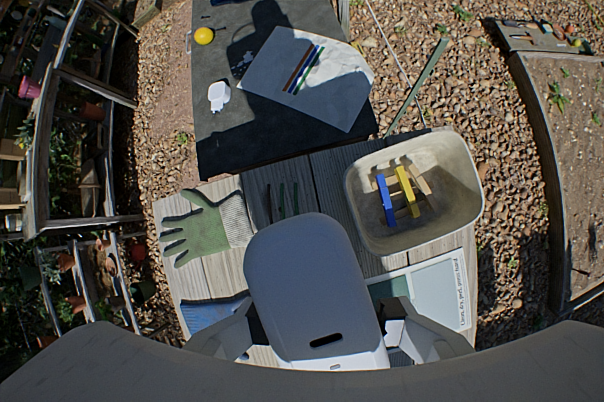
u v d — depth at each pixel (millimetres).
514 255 778
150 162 1383
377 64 963
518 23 596
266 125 488
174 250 359
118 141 1502
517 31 608
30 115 666
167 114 1316
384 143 286
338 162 292
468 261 243
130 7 1475
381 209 274
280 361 68
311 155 302
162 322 1401
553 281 656
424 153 256
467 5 765
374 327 67
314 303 69
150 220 1391
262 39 488
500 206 801
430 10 840
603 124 452
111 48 1210
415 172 238
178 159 1288
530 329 718
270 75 482
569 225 596
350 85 433
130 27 1413
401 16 900
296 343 67
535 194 731
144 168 1403
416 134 261
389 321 71
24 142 587
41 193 664
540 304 709
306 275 71
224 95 489
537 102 624
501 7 677
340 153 291
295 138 470
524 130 740
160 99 1341
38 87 624
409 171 244
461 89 848
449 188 241
